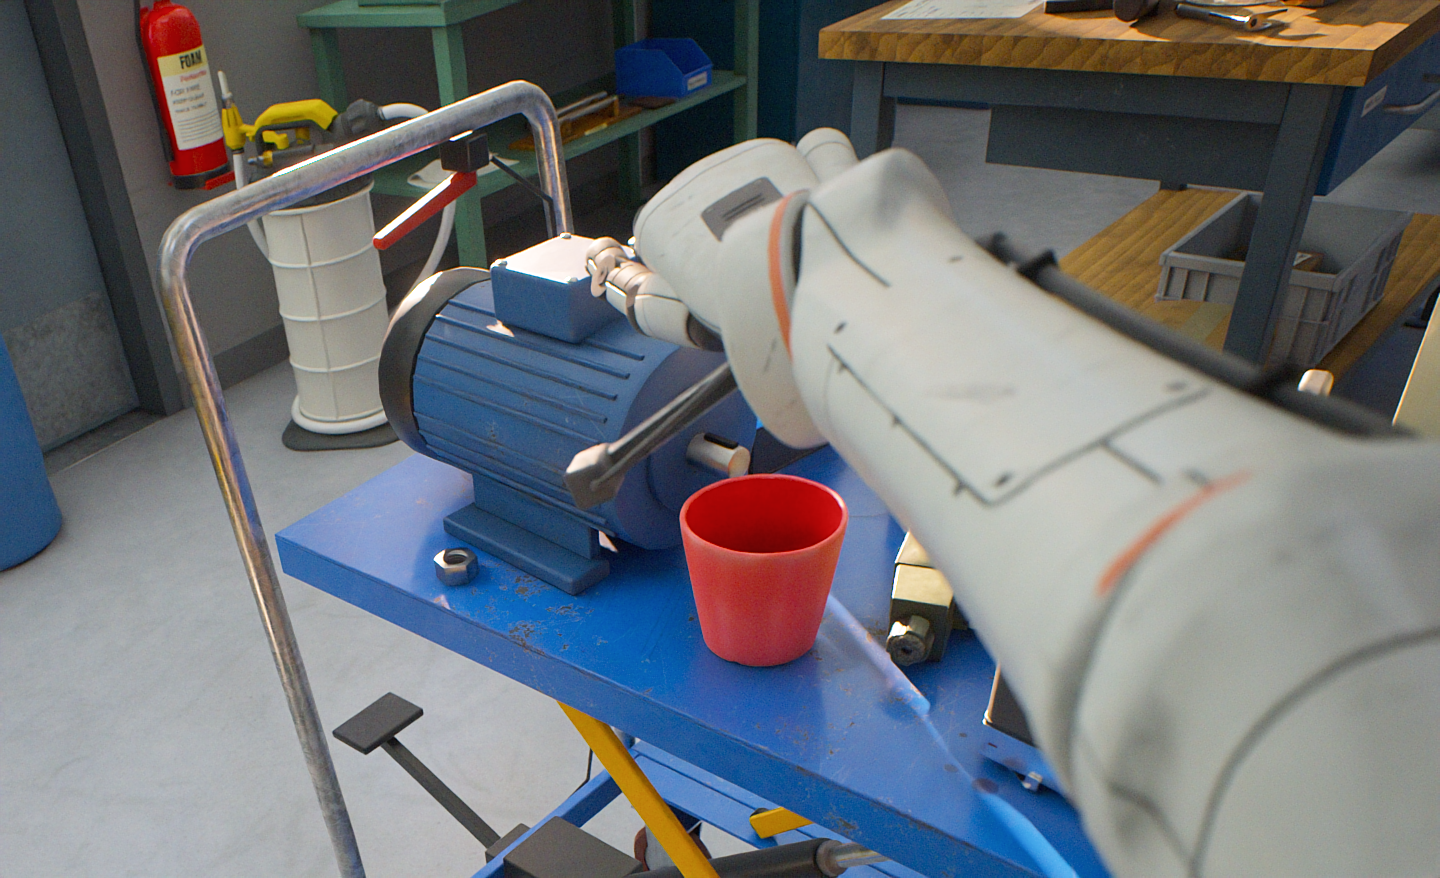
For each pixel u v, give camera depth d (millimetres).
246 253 3244
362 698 2186
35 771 2191
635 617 896
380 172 3255
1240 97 1503
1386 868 150
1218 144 1597
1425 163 3289
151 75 2754
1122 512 205
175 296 1004
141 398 3355
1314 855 158
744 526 847
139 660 2406
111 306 3190
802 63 3552
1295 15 1503
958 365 294
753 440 906
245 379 3410
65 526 2910
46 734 2272
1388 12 1455
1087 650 204
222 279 3230
